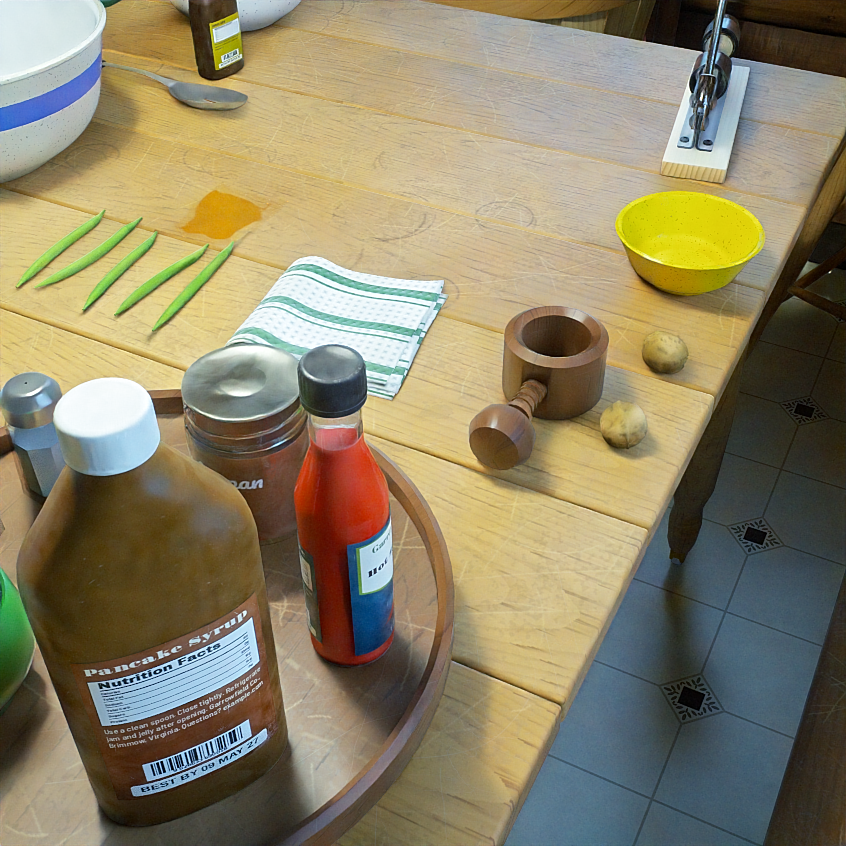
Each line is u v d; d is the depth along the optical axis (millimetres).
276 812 530
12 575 645
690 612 1615
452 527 719
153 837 521
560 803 1389
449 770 586
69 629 424
